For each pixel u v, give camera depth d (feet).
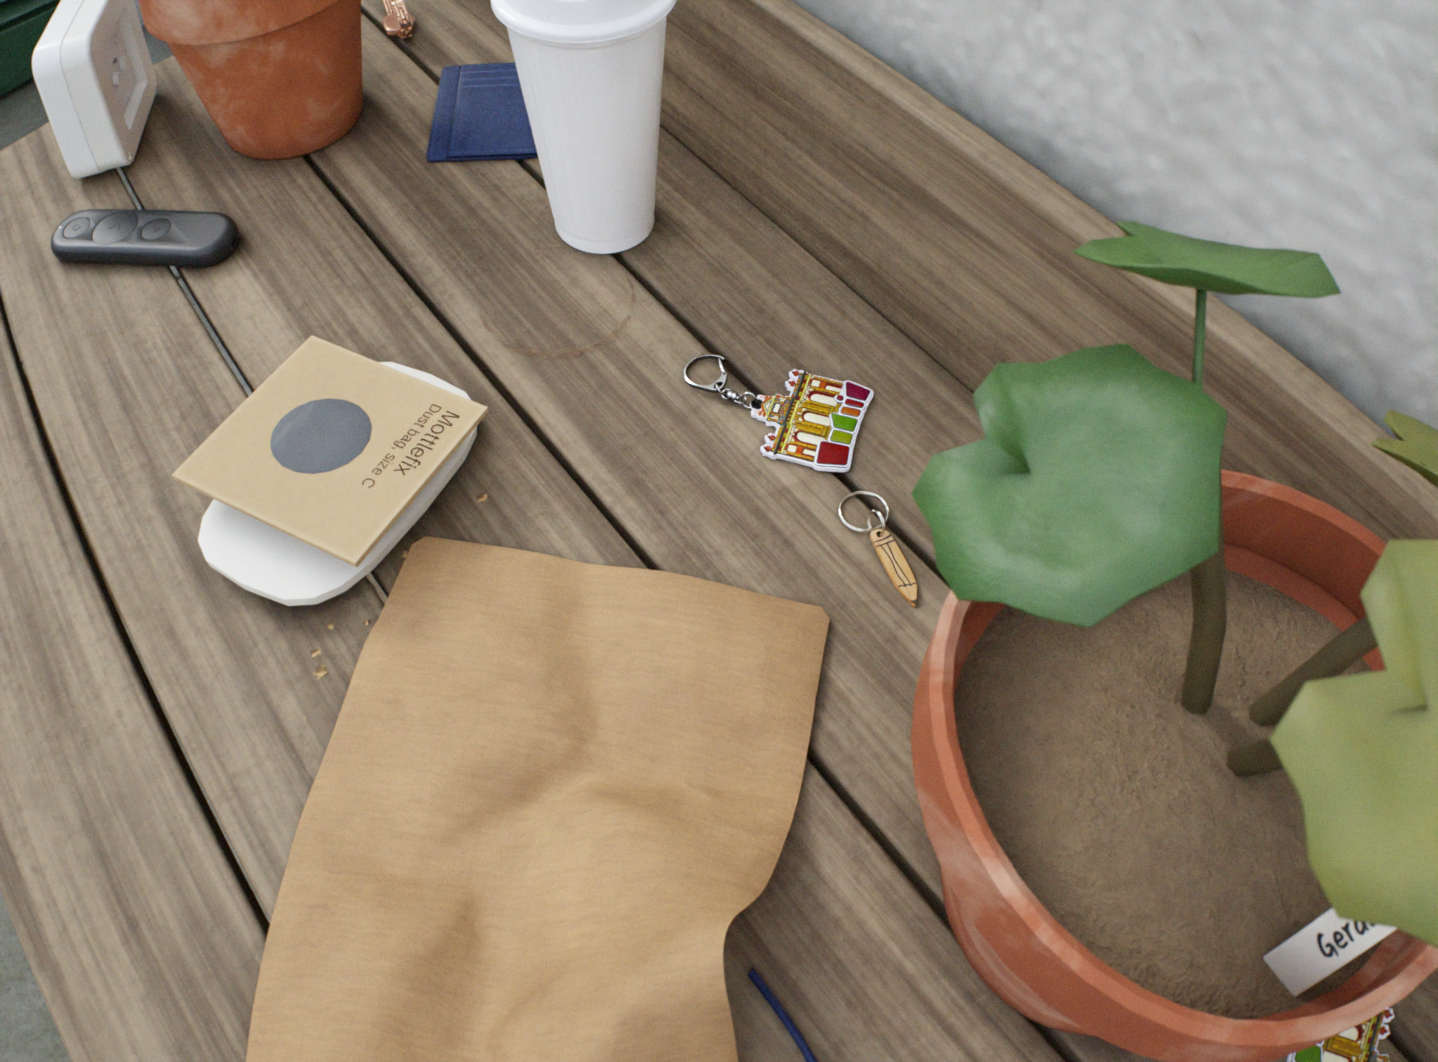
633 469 1.776
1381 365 1.293
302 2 1.901
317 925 1.314
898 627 1.613
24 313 1.978
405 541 1.685
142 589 1.627
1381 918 0.528
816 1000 1.309
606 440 1.811
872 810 1.451
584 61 1.698
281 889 1.365
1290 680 1.033
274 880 1.379
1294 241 1.316
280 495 1.582
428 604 1.597
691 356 1.926
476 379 1.882
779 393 1.876
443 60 2.447
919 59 1.705
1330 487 1.352
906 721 1.525
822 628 1.590
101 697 1.518
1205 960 0.937
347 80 2.180
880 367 1.916
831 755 1.494
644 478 1.766
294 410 1.681
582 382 1.885
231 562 1.592
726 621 1.569
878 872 1.401
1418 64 1.026
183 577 1.641
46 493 1.726
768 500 1.745
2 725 1.481
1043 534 0.857
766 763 1.473
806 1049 1.263
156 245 2.011
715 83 2.050
